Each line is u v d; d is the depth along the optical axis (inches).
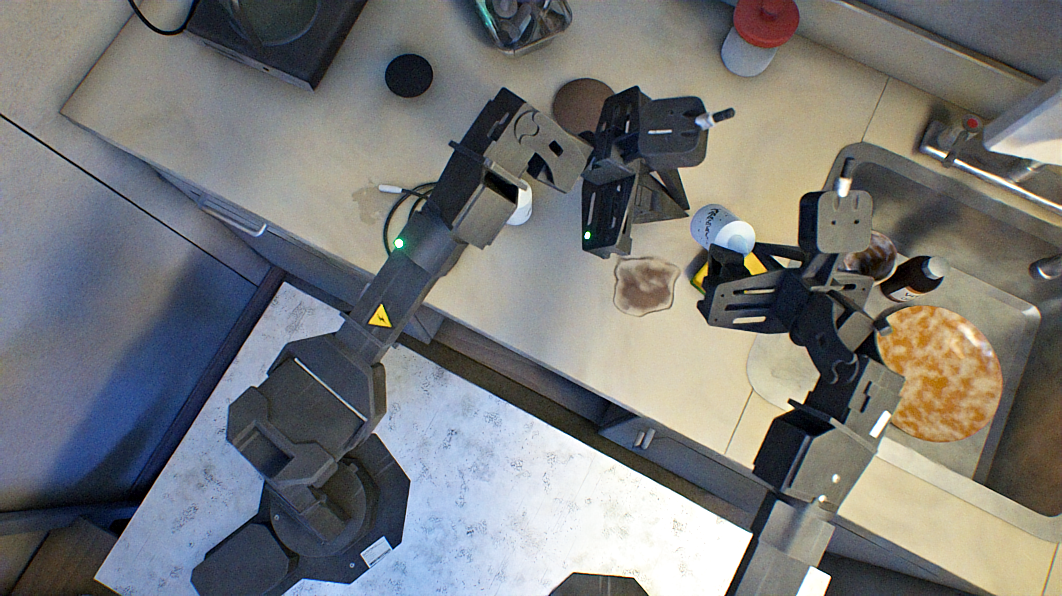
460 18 39.55
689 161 20.06
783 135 38.01
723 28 39.58
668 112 20.18
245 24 32.85
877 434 19.44
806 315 21.06
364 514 34.63
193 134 37.64
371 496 35.78
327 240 36.27
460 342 66.61
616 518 37.80
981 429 40.72
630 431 50.86
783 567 19.66
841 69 39.03
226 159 37.31
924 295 42.65
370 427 22.91
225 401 39.08
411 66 37.58
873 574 53.36
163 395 62.10
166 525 37.46
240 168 37.19
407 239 21.75
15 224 38.85
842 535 45.56
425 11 39.63
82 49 37.56
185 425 68.01
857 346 21.04
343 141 37.64
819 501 19.08
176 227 52.46
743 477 43.30
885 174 37.91
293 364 23.25
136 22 39.26
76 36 36.85
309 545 34.25
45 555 54.23
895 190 38.71
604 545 37.46
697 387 34.64
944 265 38.37
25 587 53.65
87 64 38.31
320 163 37.31
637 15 39.72
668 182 24.63
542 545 37.42
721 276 23.85
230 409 22.13
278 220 36.51
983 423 40.05
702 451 42.23
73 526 54.76
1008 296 42.33
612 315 35.47
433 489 38.06
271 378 22.92
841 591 56.60
